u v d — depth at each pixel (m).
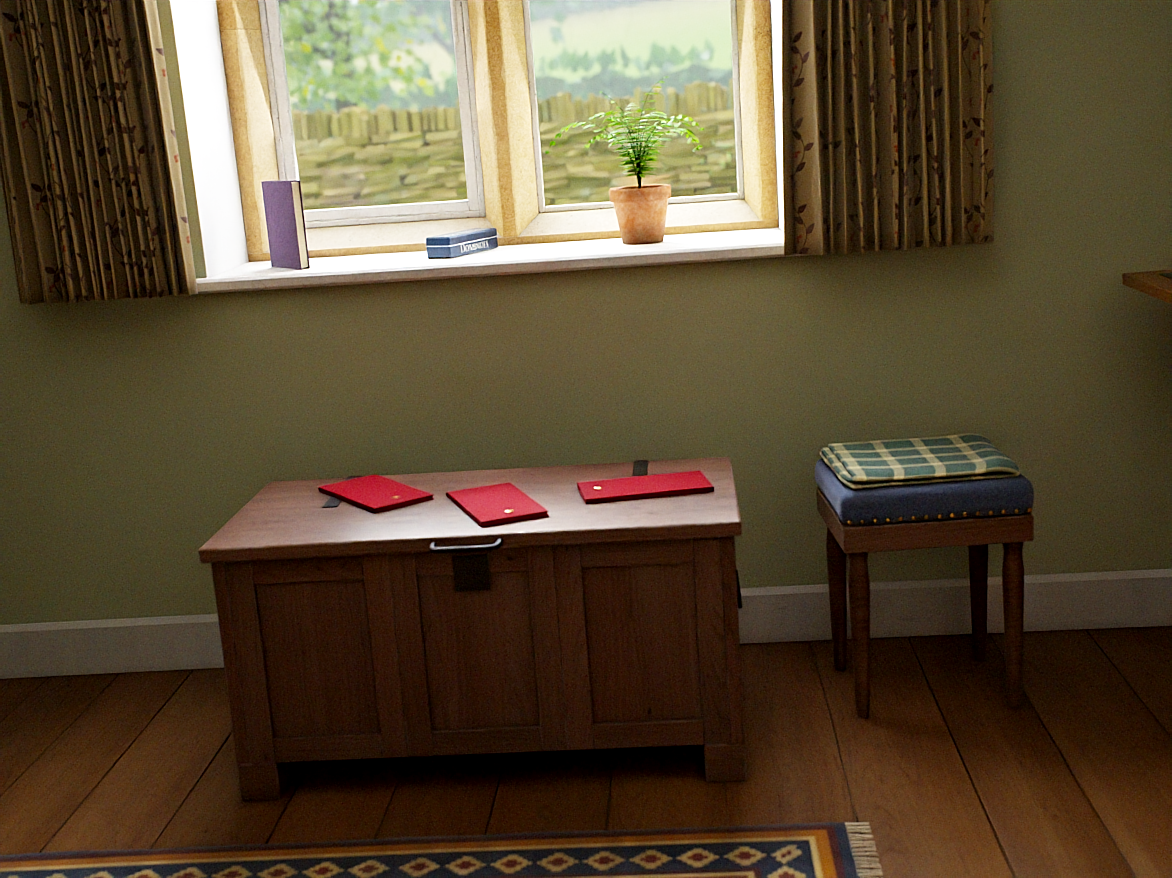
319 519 2.557
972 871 2.161
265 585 2.466
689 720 2.471
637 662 2.459
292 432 3.076
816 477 2.842
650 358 2.997
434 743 2.505
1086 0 2.794
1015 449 2.996
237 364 3.050
